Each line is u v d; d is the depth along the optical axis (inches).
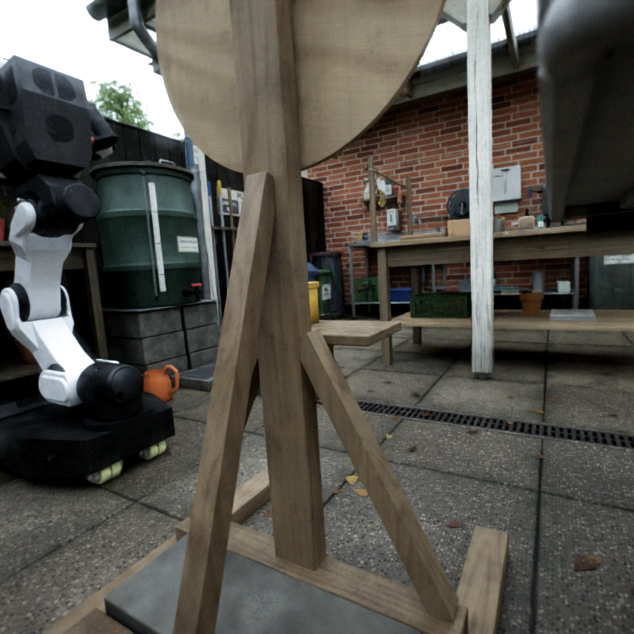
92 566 33.82
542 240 76.63
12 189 84.82
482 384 76.89
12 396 85.90
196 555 20.30
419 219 168.18
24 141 46.01
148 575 27.54
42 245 53.80
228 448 21.20
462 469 46.15
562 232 72.99
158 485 46.45
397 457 50.02
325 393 24.85
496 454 49.17
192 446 56.63
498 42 130.05
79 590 31.26
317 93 24.86
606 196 24.10
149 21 96.45
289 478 27.22
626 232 69.97
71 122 49.65
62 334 56.58
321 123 25.01
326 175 197.68
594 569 30.38
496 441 52.66
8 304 53.60
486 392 72.17
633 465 44.67
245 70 24.36
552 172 11.75
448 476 44.81
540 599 28.01
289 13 23.97
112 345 89.19
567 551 32.38
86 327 98.77
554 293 136.89
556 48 4.98
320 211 198.15
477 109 72.40
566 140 8.49
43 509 42.79
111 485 47.02
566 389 71.08
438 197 172.35
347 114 24.06
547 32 4.99
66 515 41.44
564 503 38.64
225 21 27.58
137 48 106.40
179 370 91.55
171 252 87.61
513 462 46.98
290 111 24.19
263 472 44.74
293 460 26.81
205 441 21.62
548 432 54.41
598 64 5.39
